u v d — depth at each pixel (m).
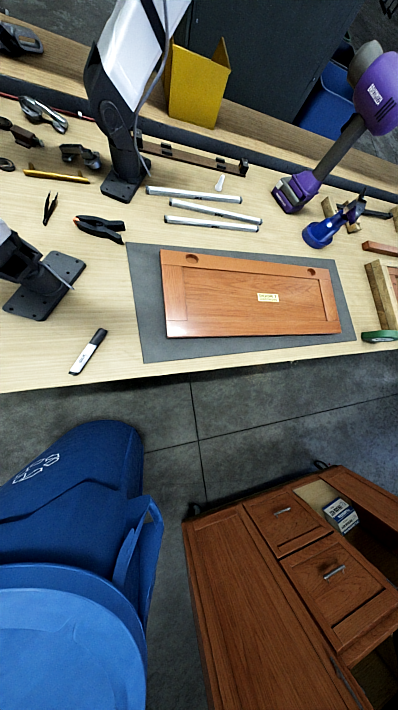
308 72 0.944
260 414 1.362
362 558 0.723
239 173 0.477
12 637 0.253
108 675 0.268
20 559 0.305
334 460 1.491
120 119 0.273
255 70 0.923
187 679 0.985
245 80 0.954
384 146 2.594
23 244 0.226
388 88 0.284
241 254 0.438
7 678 0.246
